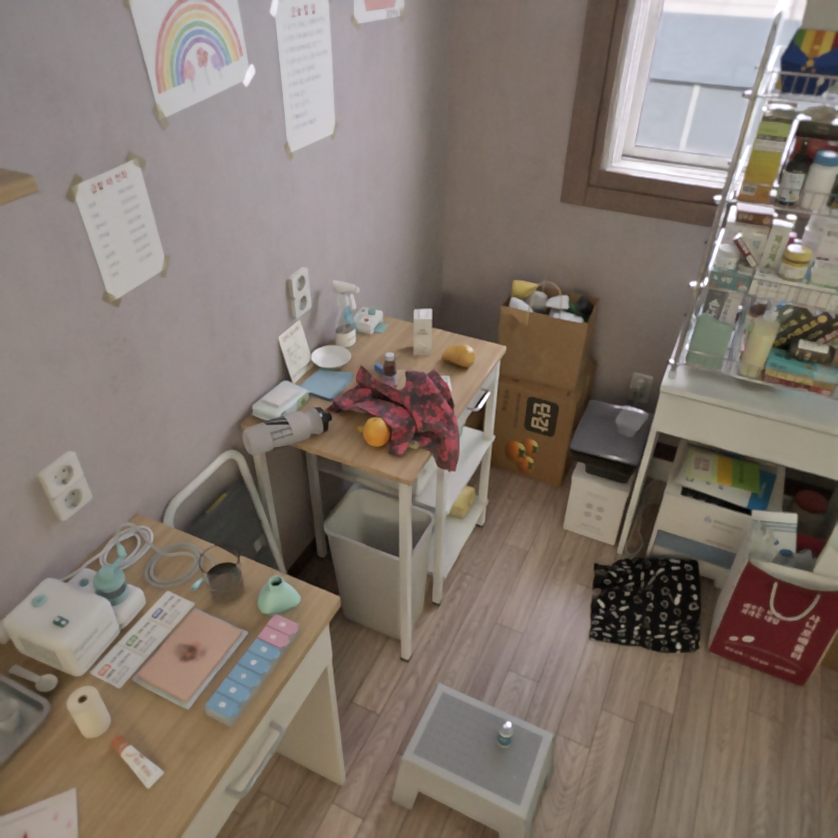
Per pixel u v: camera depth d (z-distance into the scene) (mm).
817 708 1921
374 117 1907
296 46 1522
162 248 1327
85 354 1230
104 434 1323
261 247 1606
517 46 2126
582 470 2300
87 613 1145
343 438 1668
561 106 2166
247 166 1485
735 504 2079
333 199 1831
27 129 1024
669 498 2111
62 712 1117
